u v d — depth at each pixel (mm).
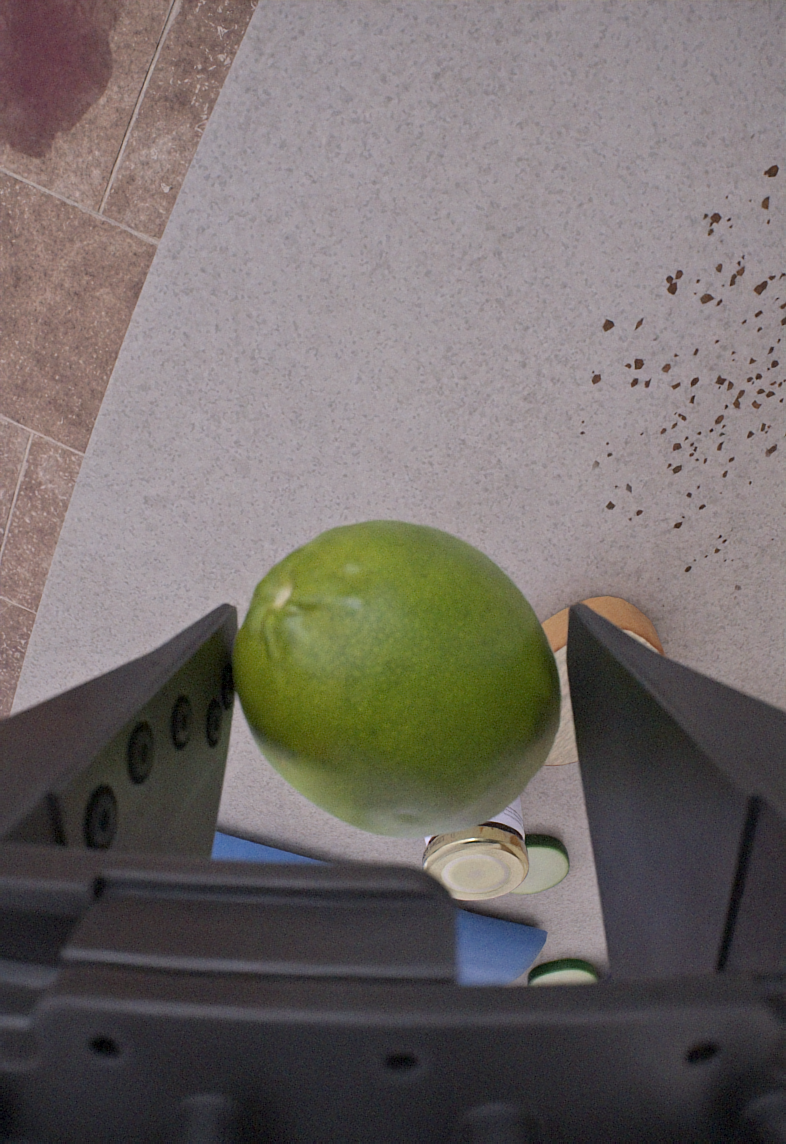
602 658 113
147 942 50
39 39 906
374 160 203
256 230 214
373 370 238
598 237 212
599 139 196
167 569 283
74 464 1272
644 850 94
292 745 113
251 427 250
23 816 64
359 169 204
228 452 255
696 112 190
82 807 74
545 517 265
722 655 297
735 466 250
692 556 271
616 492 258
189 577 285
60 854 58
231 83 192
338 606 110
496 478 257
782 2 174
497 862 293
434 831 125
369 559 115
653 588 280
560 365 234
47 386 1192
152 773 93
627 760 102
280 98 194
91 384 1189
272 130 199
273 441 253
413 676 107
